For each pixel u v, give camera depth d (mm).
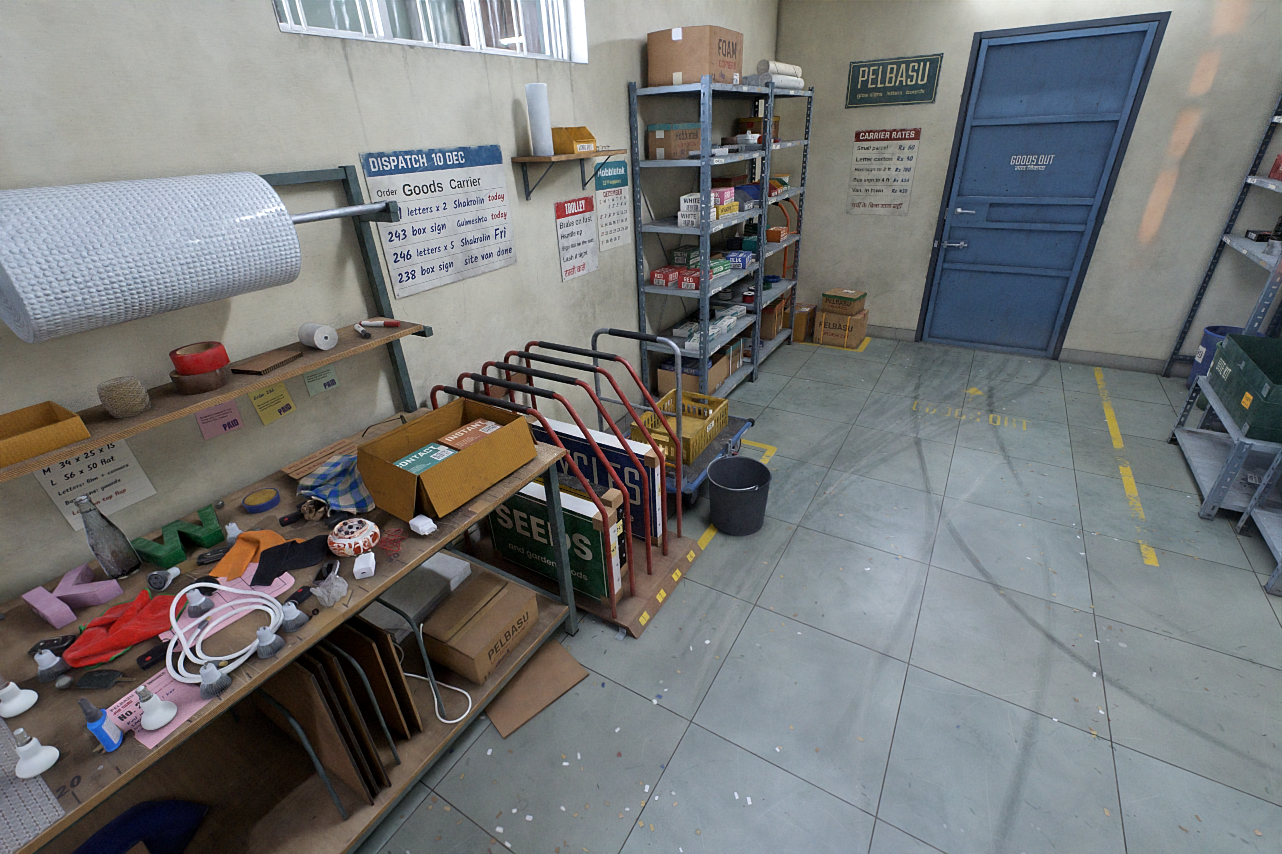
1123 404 3530
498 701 1856
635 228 3140
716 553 2464
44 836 819
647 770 1643
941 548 2430
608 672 1946
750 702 1822
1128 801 1515
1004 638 2001
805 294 4971
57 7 1142
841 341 4609
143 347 1376
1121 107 3482
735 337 3913
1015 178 3896
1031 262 4050
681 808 1548
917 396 3756
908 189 4224
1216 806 1495
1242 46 3115
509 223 2316
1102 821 1475
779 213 4793
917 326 4601
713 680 1902
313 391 1759
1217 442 2906
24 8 1106
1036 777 1580
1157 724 1700
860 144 4263
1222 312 3613
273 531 1406
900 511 2670
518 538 2276
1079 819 1482
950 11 3683
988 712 1757
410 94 1833
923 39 3814
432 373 2144
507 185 2270
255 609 1196
